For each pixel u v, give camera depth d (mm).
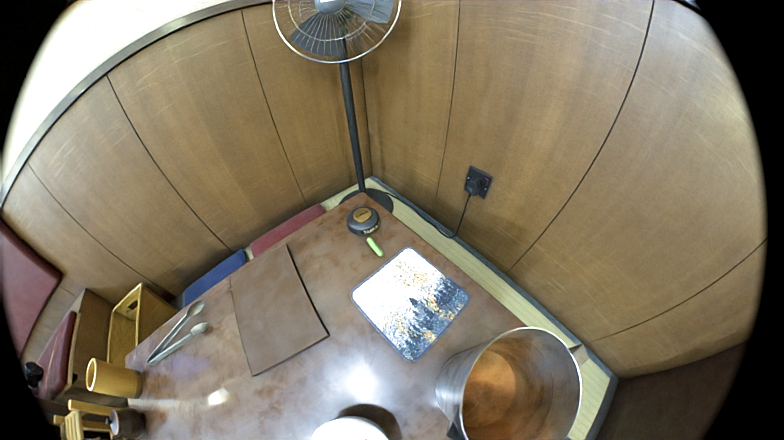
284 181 770
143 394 129
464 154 551
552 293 490
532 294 573
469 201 640
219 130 468
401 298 310
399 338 267
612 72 125
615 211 242
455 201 699
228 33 289
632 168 176
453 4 265
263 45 385
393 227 415
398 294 315
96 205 211
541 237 458
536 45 213
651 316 174
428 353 249
